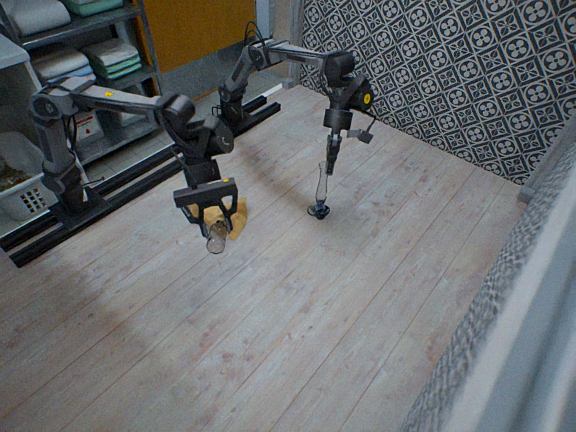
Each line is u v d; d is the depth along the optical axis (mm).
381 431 771
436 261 1068
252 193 1222
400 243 1107
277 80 3365
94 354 852
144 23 2177
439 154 1404
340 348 885
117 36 2514
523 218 1043
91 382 812
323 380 834
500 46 1110
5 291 949
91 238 1072
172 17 2546
